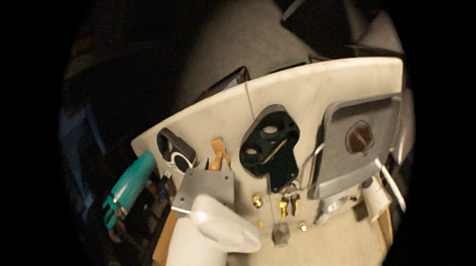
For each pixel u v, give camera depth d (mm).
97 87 1278
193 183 167
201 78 963
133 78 1056
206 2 665
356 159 229
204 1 661
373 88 139
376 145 189
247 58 835
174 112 1166
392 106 116
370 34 230
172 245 84
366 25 374
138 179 288
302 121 226
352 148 218
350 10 400
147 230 705
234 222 90
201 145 303
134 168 292
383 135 166
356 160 231
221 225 80
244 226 96
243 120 251
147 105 1196
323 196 264
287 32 685
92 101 1579
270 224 443
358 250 191
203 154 316
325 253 299
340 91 177
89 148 2418
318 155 254
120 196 207
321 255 304
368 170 214
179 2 665
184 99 1078
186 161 289
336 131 213
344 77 162
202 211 77
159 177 441
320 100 198
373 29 206
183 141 300
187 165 296
